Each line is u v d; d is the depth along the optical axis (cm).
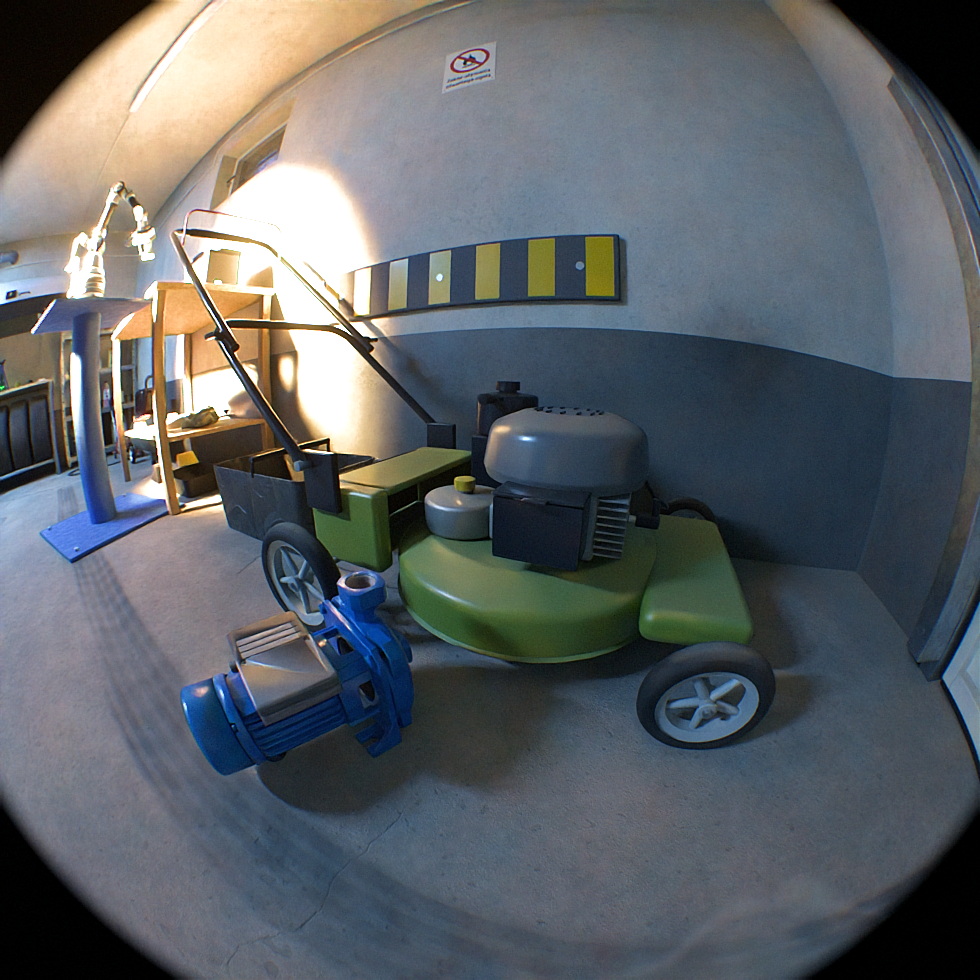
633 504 91.9
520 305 90.5
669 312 76.4
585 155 71.0
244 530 90.7
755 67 35.1
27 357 113.8
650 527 49.0
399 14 62.4
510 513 44.7
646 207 70.3
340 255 108.3
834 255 52.0
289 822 23.0
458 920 15.5
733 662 29.0
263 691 24.8
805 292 59.6
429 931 13.9
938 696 19.6
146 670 36.6
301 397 130.6
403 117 84.5
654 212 69.9
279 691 25.4
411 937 13.0
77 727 18.6
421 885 19.1
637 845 22.5
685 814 24.9
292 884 15.7
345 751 34.5
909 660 31.7
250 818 21.7
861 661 38.0
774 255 60.5
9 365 93.3
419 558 55.0
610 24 46.3
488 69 68.3
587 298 81.7
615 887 18.1
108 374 213.8
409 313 103.6
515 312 91.5
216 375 156.6
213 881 11.7
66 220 89.6
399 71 77.7
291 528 50.9
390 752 35.5
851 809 14.6
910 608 39.2
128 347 229.4
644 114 59.8
